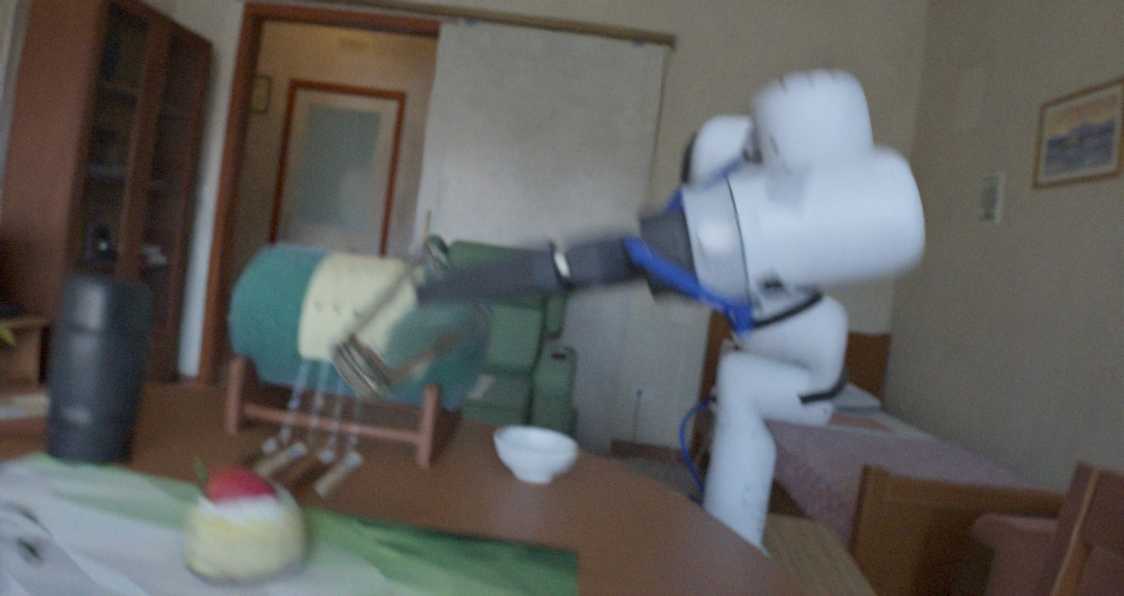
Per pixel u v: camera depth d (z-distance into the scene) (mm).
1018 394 2321
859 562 1469
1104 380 1899
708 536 611
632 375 3518
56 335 534
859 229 356
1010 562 1129
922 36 3399
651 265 340
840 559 1017
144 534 443
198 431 692
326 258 759
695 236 375
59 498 468
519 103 3409
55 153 2495
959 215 2897
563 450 749
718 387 978
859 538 1467
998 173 2597
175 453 617
